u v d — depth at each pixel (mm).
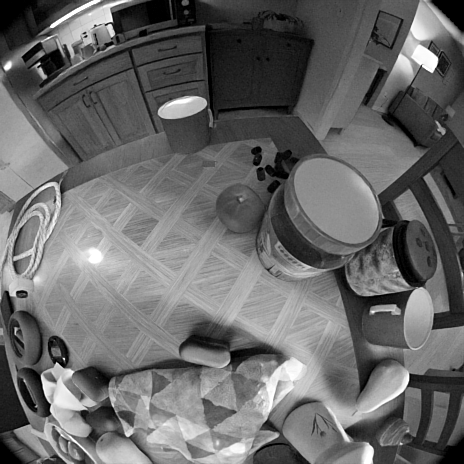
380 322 166
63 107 655
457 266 179
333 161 131
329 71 849
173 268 233
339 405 155
